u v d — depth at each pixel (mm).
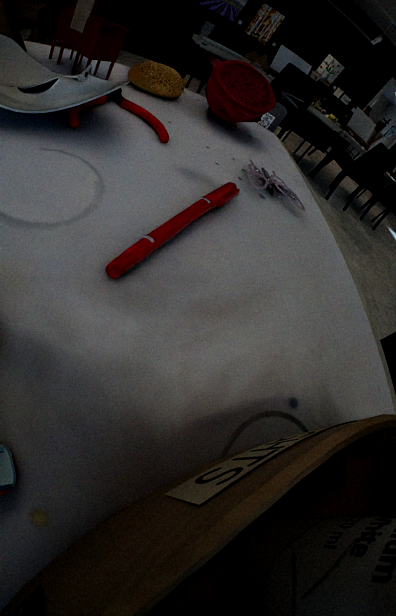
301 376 145
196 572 55
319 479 89
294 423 126
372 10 2043
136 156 184
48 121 163
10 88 157
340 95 3663
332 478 91
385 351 1210
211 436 105
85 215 134
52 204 128
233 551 62
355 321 208
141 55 3218
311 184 2871
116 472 82
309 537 51
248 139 326
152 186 172
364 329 210
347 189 3939
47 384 87
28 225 115
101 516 71
